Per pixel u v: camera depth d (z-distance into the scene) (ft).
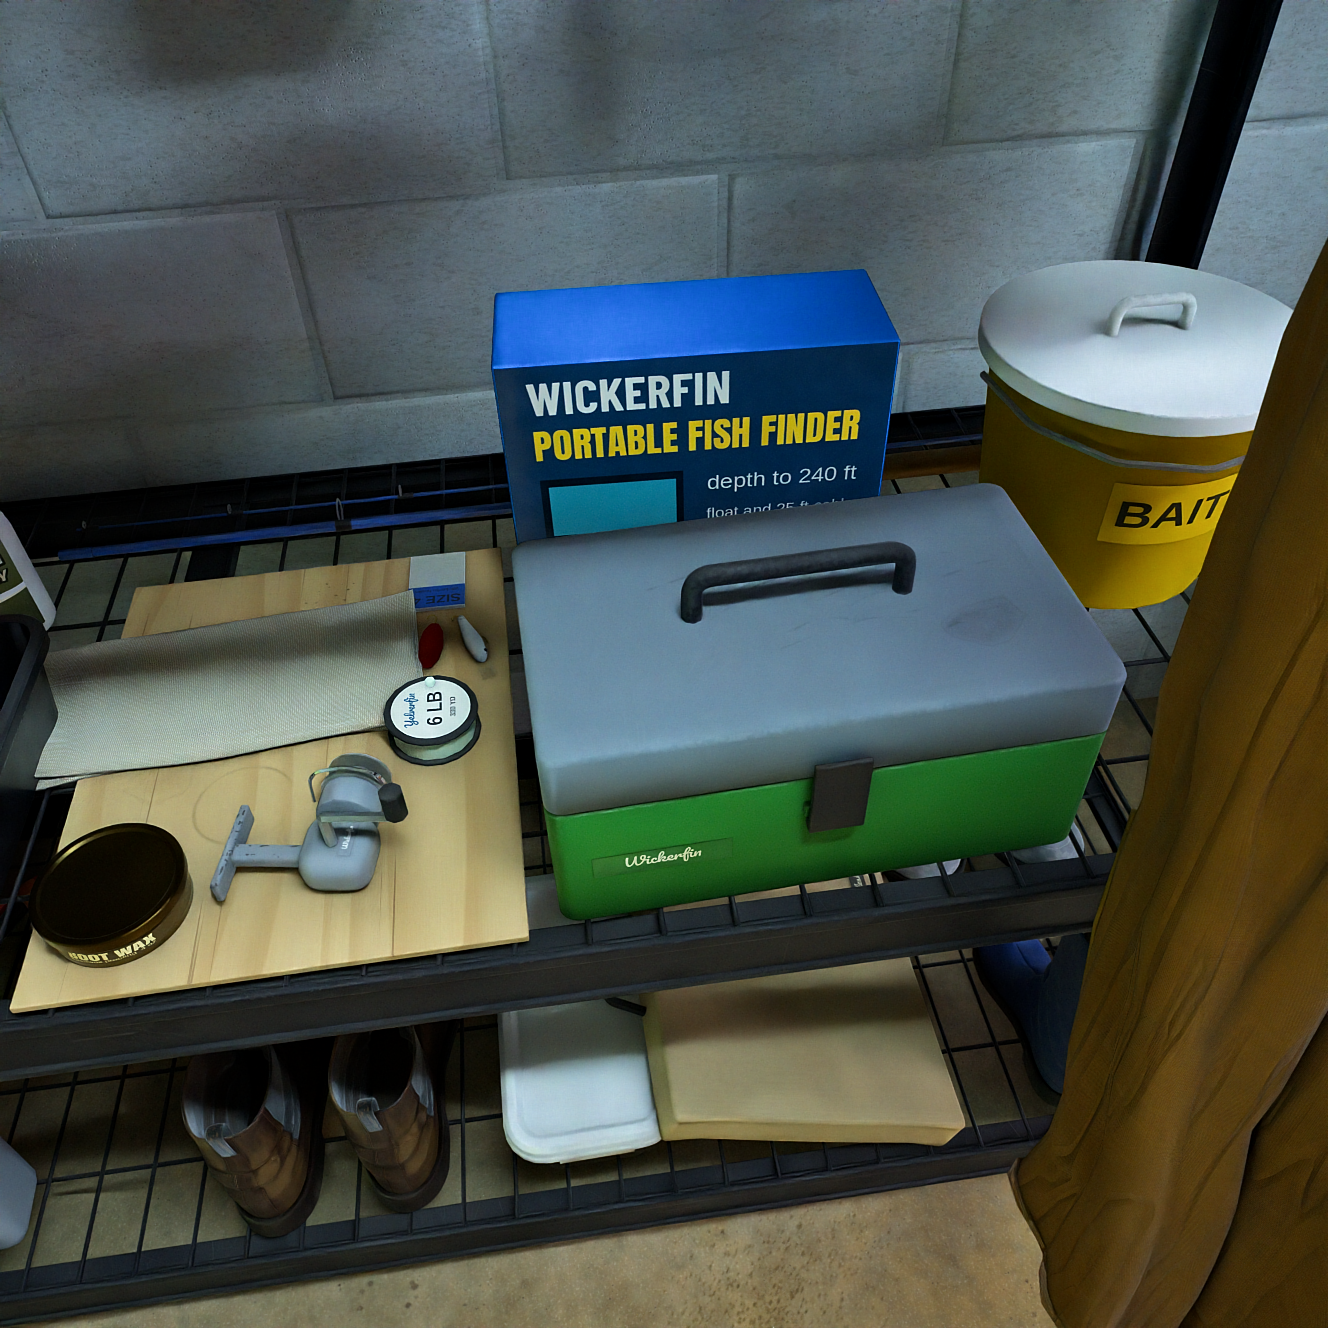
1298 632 1.482
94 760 2.782
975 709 2.174
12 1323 3.388
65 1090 4.134
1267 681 1.550
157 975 2.368
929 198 3.539
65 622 4.220
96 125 3.078
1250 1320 2.253
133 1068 4.188
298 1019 2.450
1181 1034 2.008
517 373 2.666
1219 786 1.709
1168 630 5.074
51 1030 2.333
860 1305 3.541
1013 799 2.403
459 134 3.221
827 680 2.202
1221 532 1.710
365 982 2.371
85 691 2.977
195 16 2.932
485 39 3.071
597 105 3.215
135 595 3.281
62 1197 3.856
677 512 2.986
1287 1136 2.010
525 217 3.408
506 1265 3.656
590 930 2.442
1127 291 3.046
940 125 3.396
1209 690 1.706
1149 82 3.380
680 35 3.119
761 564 2.272
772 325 2.757
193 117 3.097
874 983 3.689
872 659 2.241
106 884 2.419
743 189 3.439
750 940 2.457
